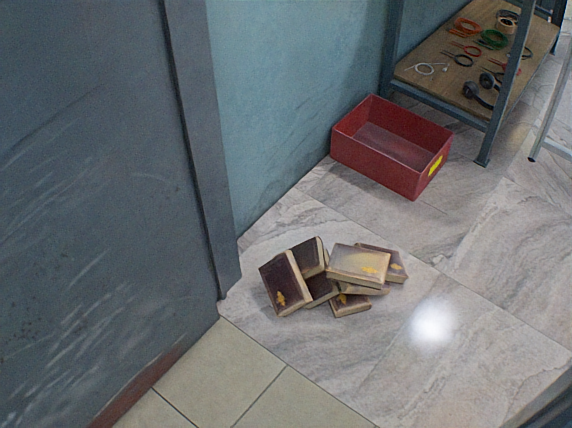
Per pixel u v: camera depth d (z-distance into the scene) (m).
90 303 1.037
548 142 1.947
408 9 2.022
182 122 1.082
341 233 1.837
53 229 0.850
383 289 1.630
